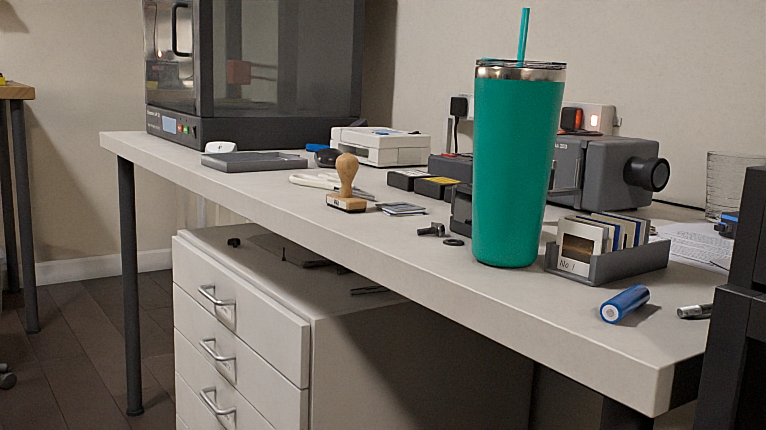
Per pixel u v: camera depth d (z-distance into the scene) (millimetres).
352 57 1579
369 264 734
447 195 990
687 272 686
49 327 2435
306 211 889
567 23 1222
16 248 2740
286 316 1038
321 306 1056
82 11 2762
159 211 3117
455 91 1487
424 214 906
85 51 2799
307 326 1005
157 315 2598
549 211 966
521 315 553
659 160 914
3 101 2600
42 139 2774
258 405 1159
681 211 1014
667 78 1072
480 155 653
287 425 1069
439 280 637
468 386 1225
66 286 2875
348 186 904
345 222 836
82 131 2856
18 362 2148
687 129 1052
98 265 2994
